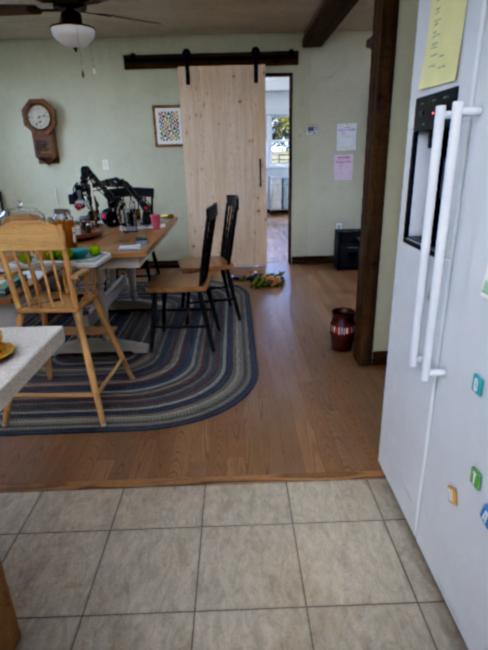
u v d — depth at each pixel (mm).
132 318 3849
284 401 2499
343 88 4975
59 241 2089
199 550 1567
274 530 1642
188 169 5147
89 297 2410
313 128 5081
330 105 5030
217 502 1783
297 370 2853
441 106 1055
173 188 5295
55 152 5064
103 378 2810
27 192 5275
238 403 2492
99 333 2614
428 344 1166
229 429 2257
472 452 1071
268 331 3497
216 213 2992
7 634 1227
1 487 1893
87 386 2715
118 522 1698
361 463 1983
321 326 3568
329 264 5552
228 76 4835
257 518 1699
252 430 2243
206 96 4896
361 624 1306
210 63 4848
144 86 4926
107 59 4831
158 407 2464
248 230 5396
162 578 1467
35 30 4444
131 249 2665
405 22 2264
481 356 1018
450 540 1201
